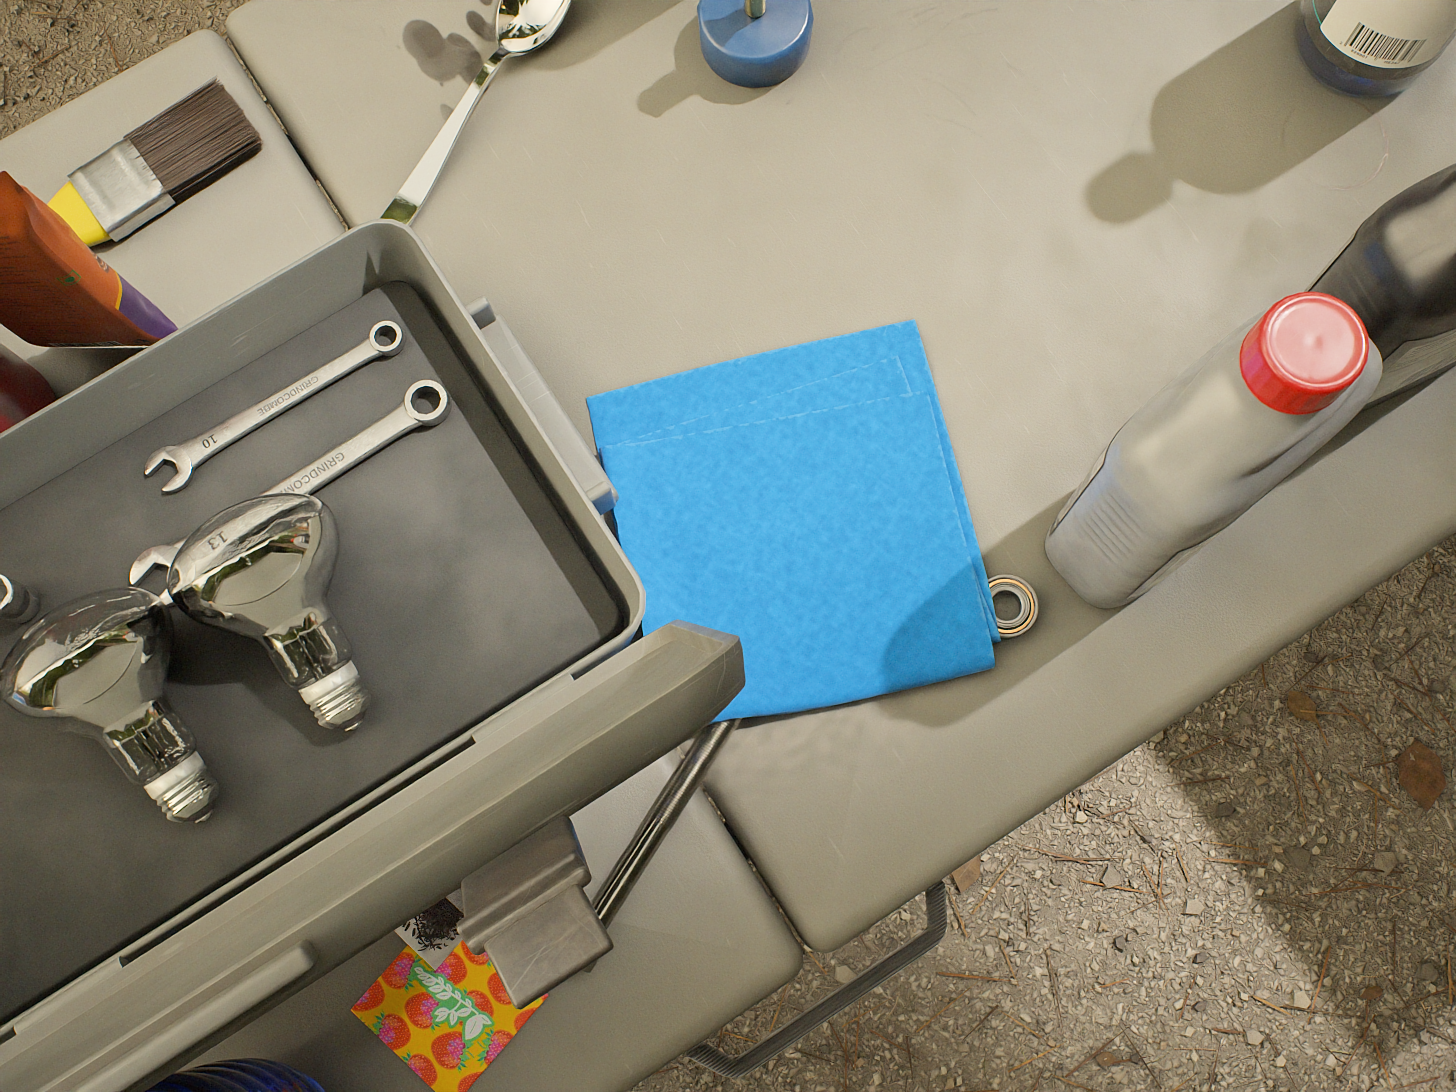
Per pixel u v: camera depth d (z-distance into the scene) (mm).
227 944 585
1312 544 735
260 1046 689
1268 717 1462
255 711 697
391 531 716
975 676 723
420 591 709
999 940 1414
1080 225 779
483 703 695
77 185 781
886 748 716
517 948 356
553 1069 684
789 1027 730
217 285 782
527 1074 684
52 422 703
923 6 812
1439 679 1467
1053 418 754
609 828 710
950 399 758
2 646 707
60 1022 624
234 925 627
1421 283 597
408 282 760
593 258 781
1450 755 1446
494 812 409
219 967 525
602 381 764
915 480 742
